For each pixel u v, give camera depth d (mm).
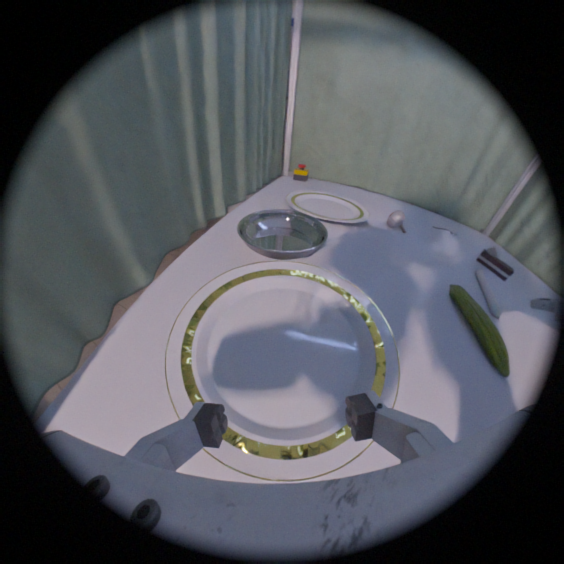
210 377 155
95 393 120
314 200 559
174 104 194
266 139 572
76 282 137
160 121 179
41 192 90
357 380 159
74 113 81
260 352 182
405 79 430
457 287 251
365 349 182
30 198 81
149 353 169
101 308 176
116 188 156
